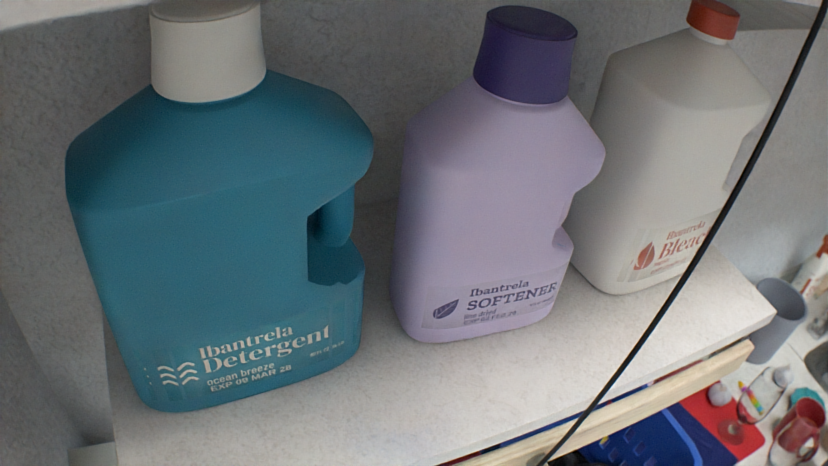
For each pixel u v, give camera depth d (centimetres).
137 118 30.6
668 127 43.9
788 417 98.6
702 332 53.0
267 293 37.6
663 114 43.6
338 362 46.2
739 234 105.1
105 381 64.9
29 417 50.2
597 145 41.6
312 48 49.9
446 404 45.3
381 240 59.2
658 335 52.4
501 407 45.5
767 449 100.5
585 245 55.8
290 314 39.8
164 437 40.2
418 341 50.0
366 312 51.9
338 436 42.3
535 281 47.8
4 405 44.0
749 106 45.1
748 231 106.2
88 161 30.6
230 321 37.6
